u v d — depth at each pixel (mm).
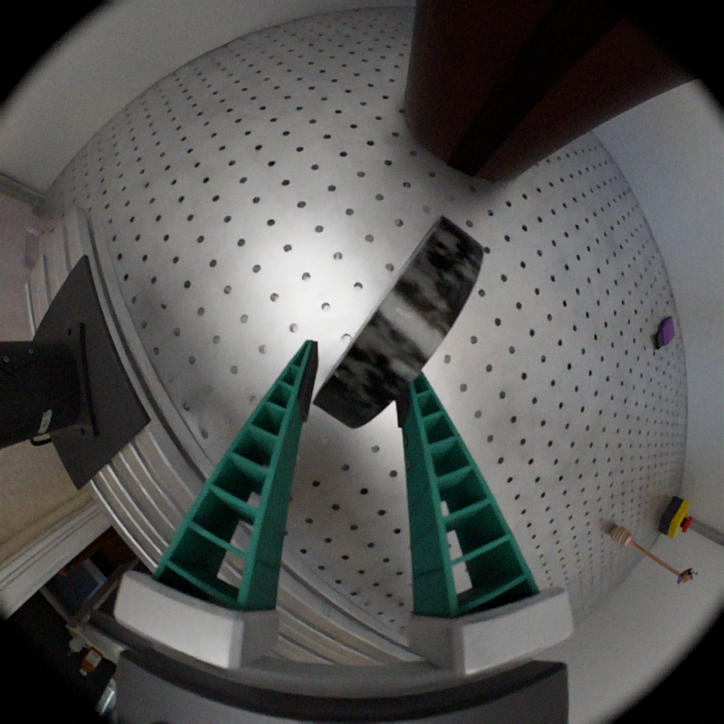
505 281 176
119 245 150
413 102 131
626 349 190
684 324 193
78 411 106
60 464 340
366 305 168
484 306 174
